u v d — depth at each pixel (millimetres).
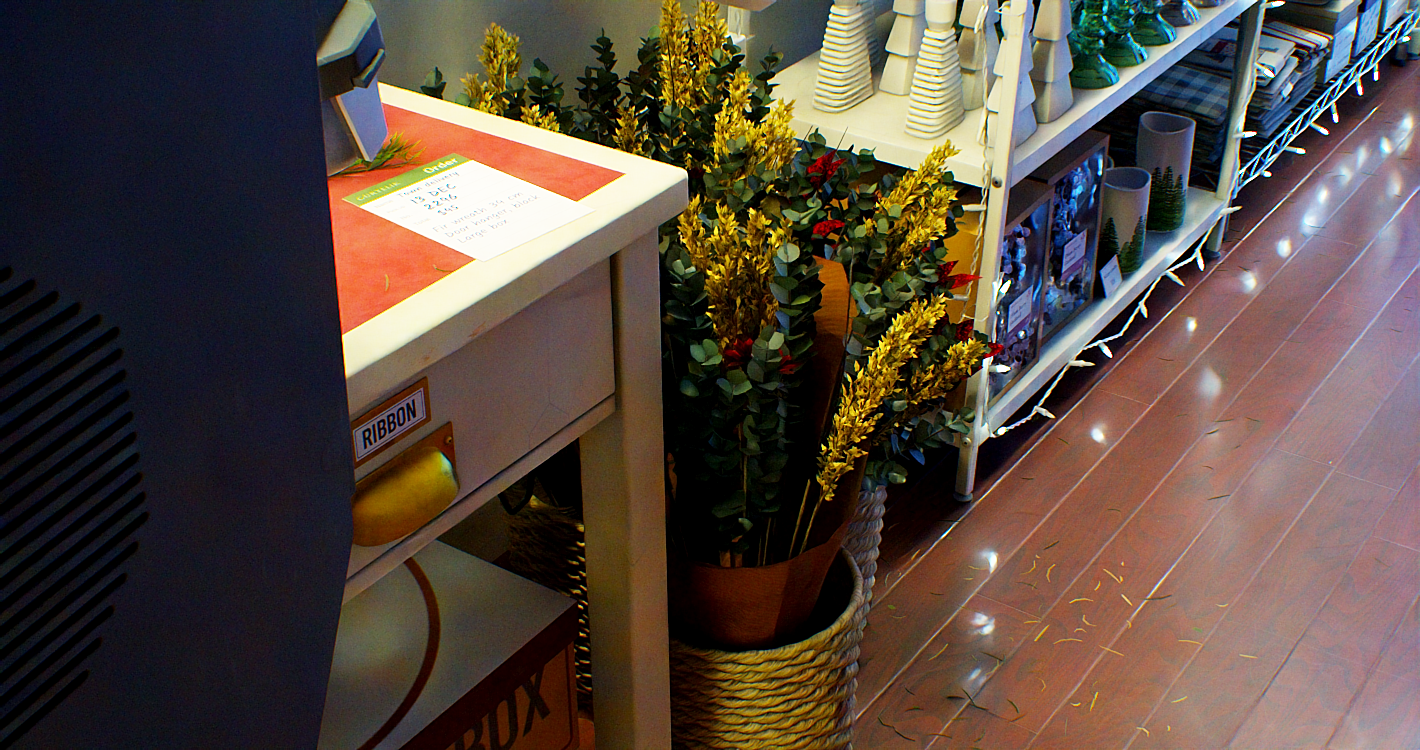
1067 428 2351
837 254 1684
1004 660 1959
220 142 314
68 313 292
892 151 2069
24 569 295
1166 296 2651
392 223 1173
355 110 919
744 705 1524
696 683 1520
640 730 1435
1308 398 2409
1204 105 2762
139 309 305
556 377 1217
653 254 1262
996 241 2037
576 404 1245
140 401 311
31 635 300
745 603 1454
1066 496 2221
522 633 1339
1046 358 2312
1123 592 2060
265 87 322
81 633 313
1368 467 2270
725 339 1398
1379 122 3182
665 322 1404
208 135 311
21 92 269
